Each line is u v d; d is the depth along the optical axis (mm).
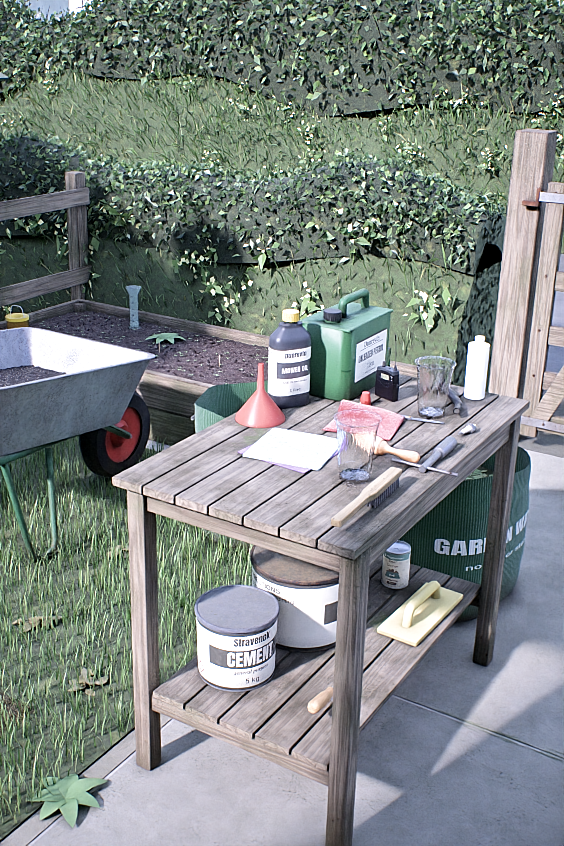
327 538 1868
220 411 3600
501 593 3057
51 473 3286
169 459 2190
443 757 2453
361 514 1963
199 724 2257
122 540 3408
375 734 2527
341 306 2563
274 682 2343
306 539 1877
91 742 2470
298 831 2217
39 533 3469
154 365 4392
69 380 3143
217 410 3584
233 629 2237
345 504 2003
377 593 2722
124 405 3475
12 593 3103
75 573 3224
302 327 2458
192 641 2883
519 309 4102
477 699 2669
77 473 3900
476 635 2791
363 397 2508
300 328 2453
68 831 2202
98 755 2427
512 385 4217
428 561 2932
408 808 2290
